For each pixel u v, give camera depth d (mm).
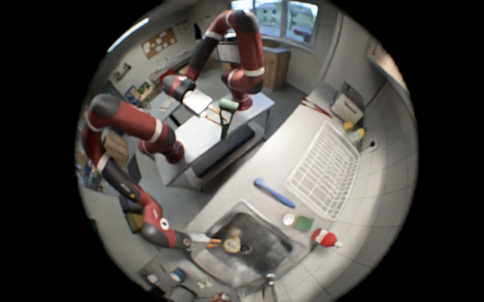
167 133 408
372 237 98
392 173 150
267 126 1235
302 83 1766
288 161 559
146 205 269
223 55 510
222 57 529
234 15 155
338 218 393
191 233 344
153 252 787
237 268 468
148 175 1491
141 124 247
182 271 302
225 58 528
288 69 1716
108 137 991
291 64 1568
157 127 335
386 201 130
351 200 387
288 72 1780
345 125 587
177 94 345
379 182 229
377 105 399
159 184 1432
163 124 382
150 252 730
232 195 513
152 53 1473
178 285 221
